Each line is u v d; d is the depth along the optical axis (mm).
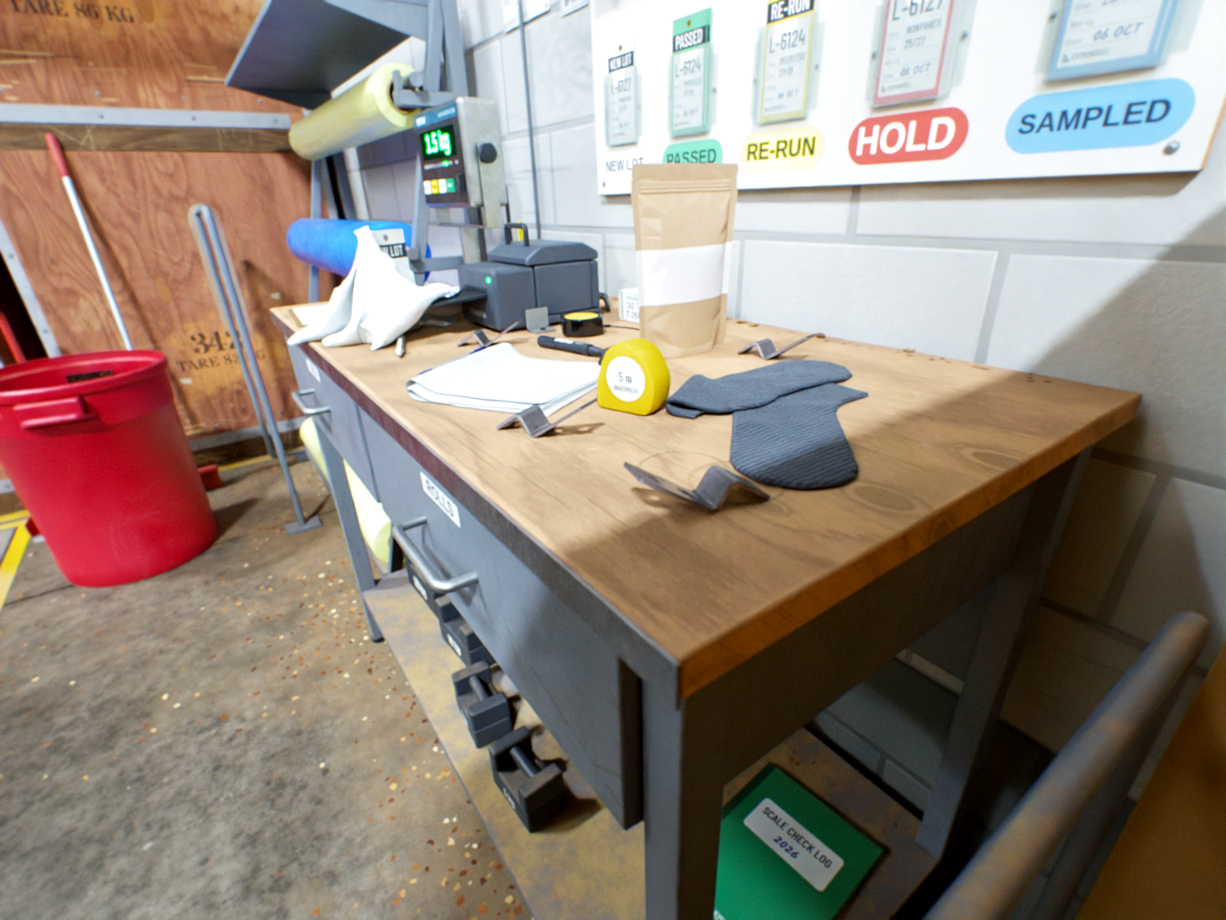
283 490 2567
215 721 1419
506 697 1105
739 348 814
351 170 2712
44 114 2152
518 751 1000
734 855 902
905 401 592
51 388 1655
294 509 2402
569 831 959
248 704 1464
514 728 1150
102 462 1796
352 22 1499
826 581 332
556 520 397
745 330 918
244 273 2666
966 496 411
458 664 1314
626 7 1021
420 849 1121
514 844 943
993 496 441
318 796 1229
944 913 291
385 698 1467
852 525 378
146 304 2502
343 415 914
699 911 434
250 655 1625
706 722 347
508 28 1355
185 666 1594
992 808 889
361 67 1992
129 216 2379
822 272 872
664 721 349
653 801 394
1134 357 606
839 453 469
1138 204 572
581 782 1039
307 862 1106
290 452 2809
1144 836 653
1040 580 679
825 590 335
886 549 363
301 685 1516
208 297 2618
